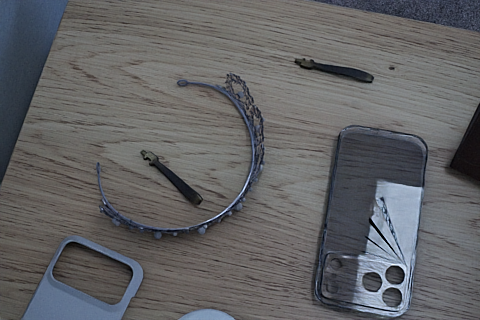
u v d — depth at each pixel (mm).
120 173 688
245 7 750
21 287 651
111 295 646
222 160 689
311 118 702
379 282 642
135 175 686
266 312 637
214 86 712
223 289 645
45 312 630
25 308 644
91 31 745
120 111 711
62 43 741
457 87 710
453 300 635
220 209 672
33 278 653
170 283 648
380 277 644
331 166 684
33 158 696
